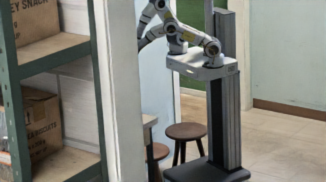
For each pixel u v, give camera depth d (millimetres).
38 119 2249
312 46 5819
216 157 4659
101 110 2222
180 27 4064
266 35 6046
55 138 2323
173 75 5276
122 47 2192
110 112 2210
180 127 5054
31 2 2097
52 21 2181
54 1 2176
